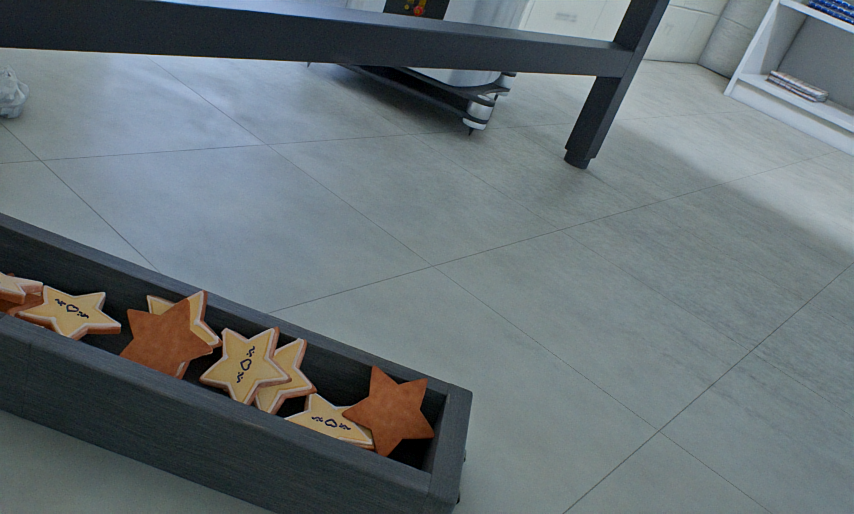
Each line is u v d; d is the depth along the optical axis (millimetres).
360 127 1233
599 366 845
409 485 501
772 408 897
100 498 490
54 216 736
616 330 932
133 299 600
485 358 781
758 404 894
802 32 3046
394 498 506
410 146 1236
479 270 944
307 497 516
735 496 724
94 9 608
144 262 722
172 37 672
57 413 516
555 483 653
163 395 497
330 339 608
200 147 973
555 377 795
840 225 1751
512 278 956
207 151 970
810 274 1372
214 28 698
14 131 848
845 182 2199
